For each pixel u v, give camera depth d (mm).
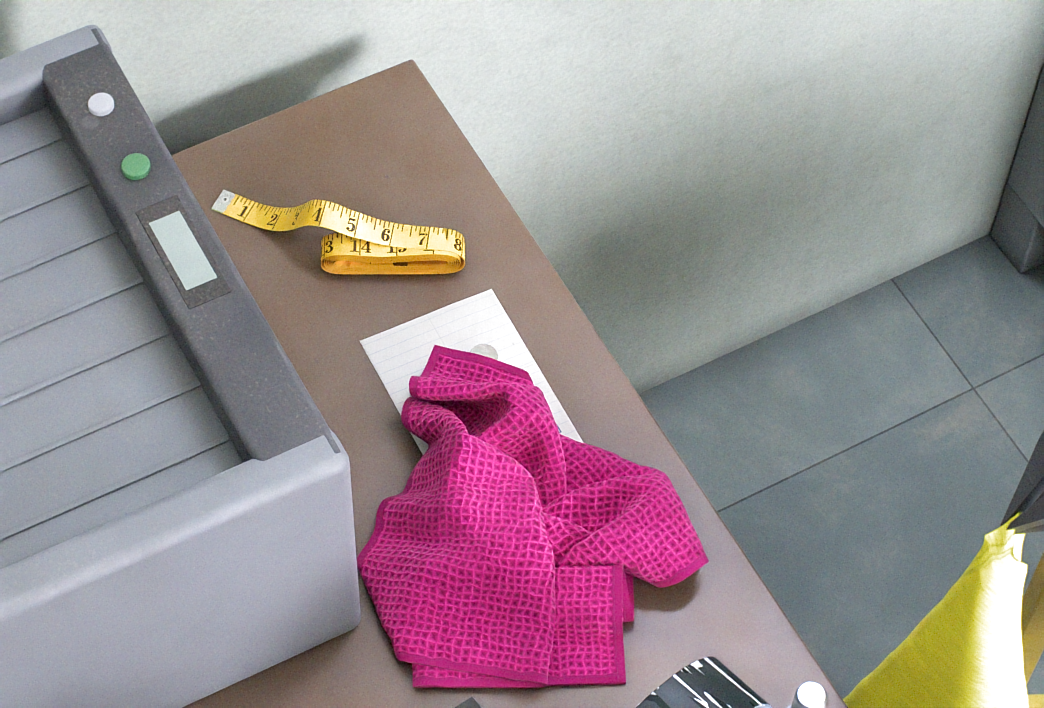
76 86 1486
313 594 1450
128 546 1310
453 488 1523
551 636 1503
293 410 1360
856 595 2396
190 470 1371
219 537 1336
